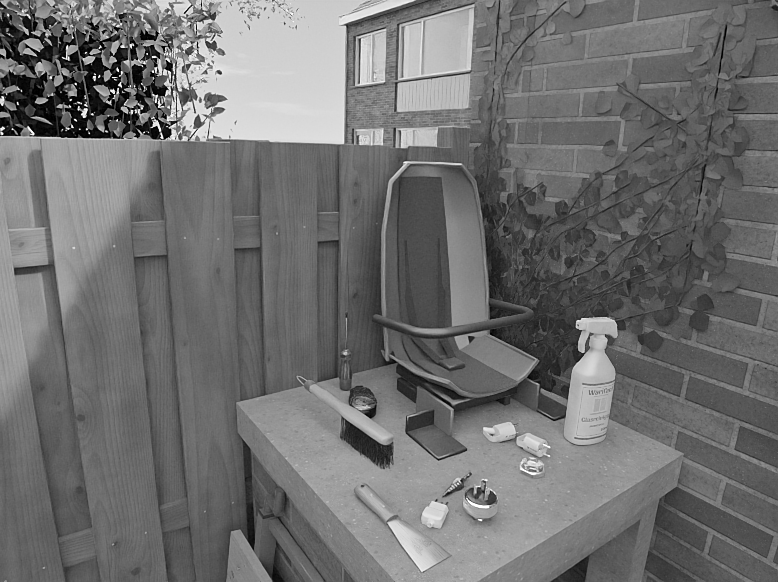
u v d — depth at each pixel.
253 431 1.168
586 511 0.900
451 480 0.978
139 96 1.300
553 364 1.333
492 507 0.848
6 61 1.048
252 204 1.197
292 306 1.277
